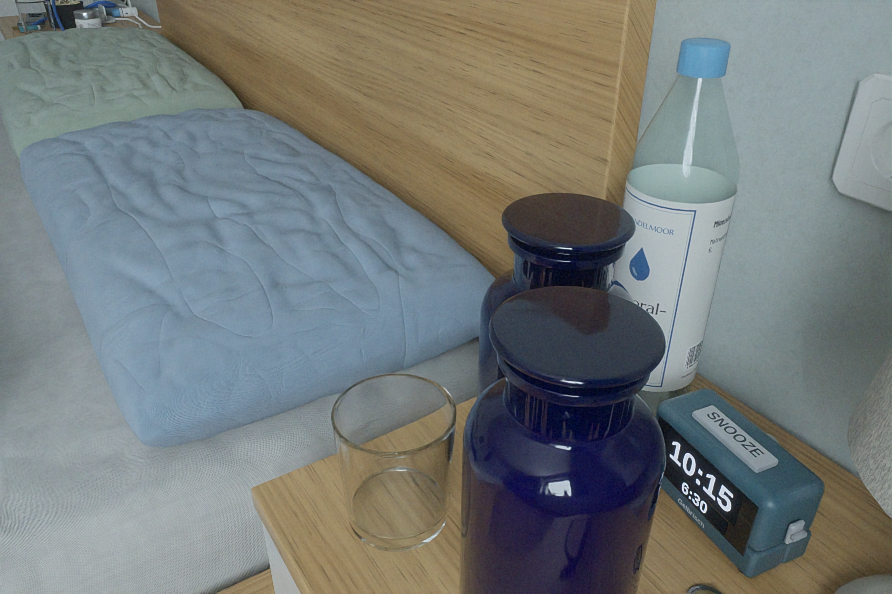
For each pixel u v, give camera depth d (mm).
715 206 507
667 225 515
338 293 678
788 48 511
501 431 363
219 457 657
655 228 520
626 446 354
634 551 375
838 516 511
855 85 479
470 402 616
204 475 643
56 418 697
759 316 595
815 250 536
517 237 442
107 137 1009
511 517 356
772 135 540
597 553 358
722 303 624
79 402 714
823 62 493
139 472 636
